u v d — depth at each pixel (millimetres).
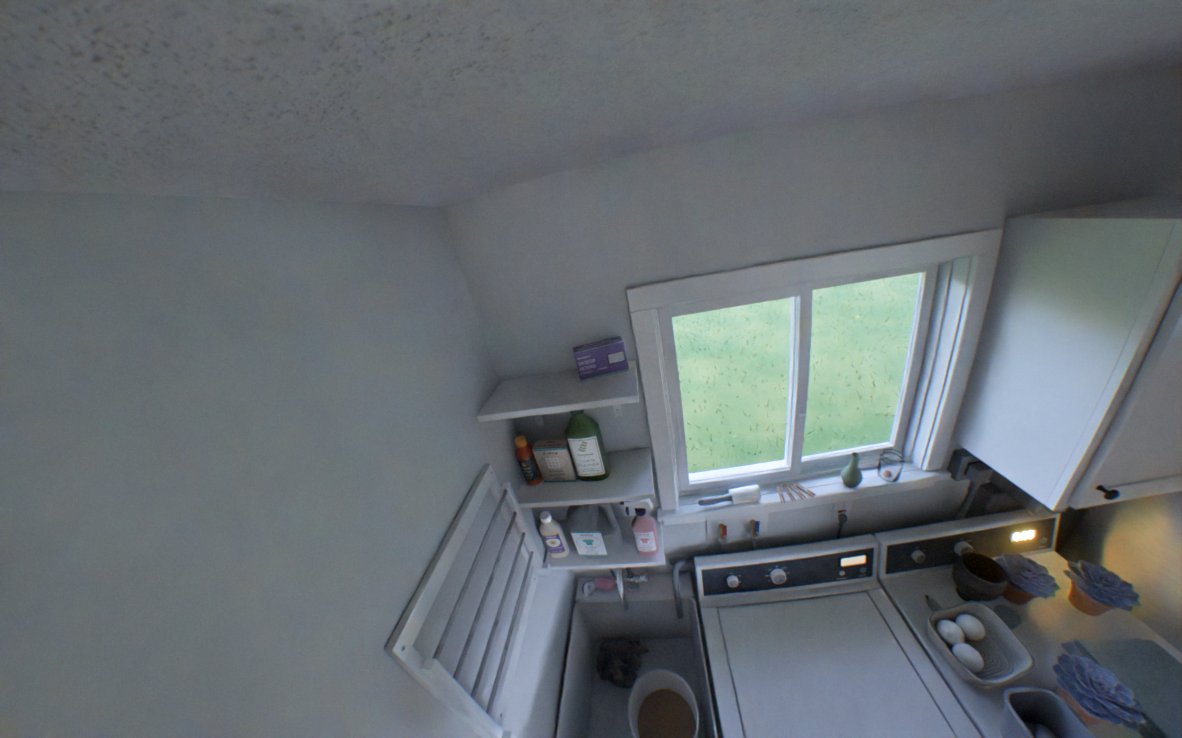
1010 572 787
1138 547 696
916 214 682
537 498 918
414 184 520
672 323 916
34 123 131
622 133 527
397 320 590
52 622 162
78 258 201
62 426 184
